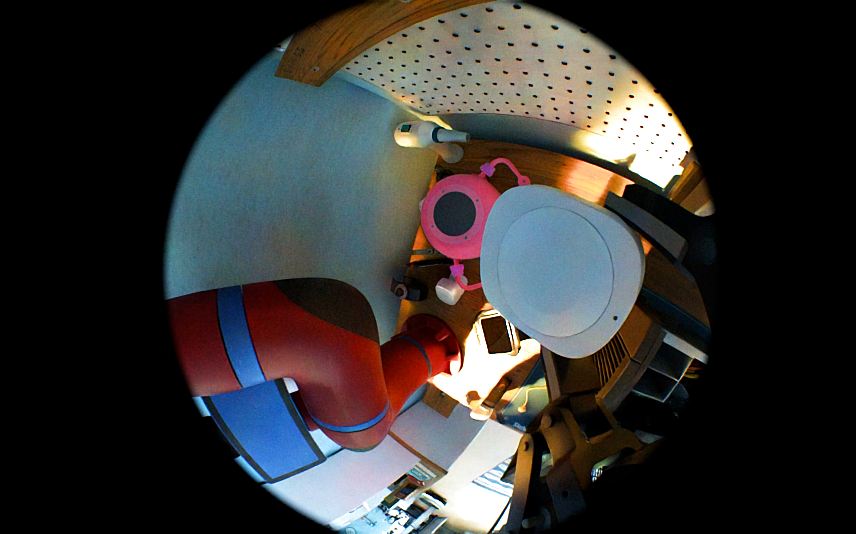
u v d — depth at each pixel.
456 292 0.441
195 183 0.097
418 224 0.585
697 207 0.081
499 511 1.323
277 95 0.146
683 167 0.091
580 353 0.052
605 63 0.057
